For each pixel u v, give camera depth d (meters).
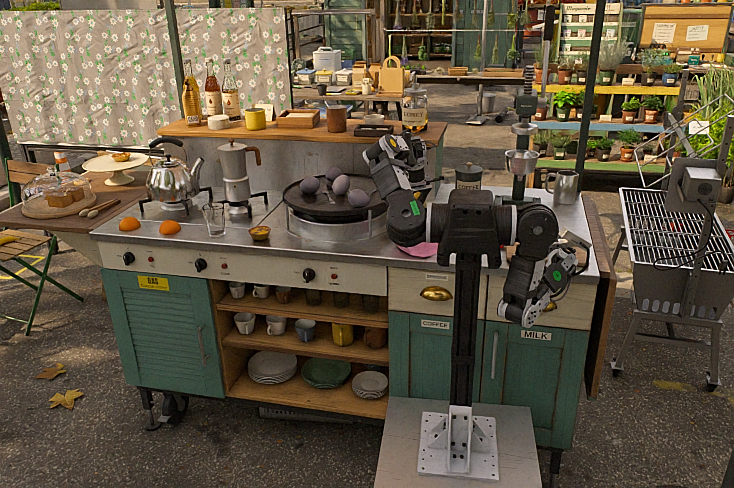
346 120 2.359
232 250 2.012
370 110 7.252
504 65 10.131
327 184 2.237
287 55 3.179
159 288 2.171
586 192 5.032
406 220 1.438
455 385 1.645
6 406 2.706
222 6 8.043
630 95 6.817
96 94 3.541
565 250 1.605
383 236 2.033
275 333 2.257
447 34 11.978
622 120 4.978
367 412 2.207
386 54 12.786
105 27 3.357
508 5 9.752
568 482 2.229
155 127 3.542
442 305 1.919
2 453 2.439
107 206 2.328
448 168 5.724
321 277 1.985
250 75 3.271
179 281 2.136
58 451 2.441
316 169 2.398
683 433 2.444
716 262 2.761
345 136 2.304
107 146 3.688
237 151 2.157
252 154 2.439
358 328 2.294
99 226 2.178
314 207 2.024
